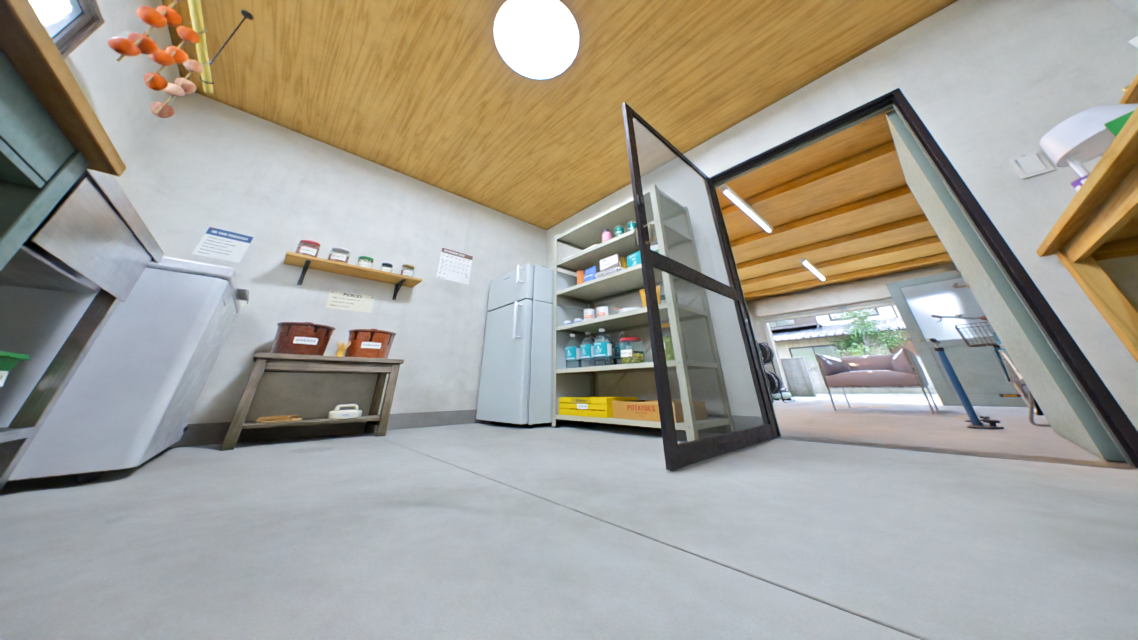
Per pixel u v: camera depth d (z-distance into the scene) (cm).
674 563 42.9
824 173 282.2
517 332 215.6
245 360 162.2
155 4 138.0
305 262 182.3
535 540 49.9
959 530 51.9
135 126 154.6
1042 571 40.3
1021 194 114.7
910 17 149.8
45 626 32.4
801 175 293.5
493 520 57.7
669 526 54.5
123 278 83.8
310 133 213.6
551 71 168.0
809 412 295.8
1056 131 88.7
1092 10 114.6
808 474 86.0
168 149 168.5
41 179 45.9
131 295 96.3
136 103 149.3
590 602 35.2
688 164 192.0
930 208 174.9
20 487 81.1
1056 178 110.1
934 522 55.0
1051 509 60.2
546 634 30.7
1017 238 112.6
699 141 223.8
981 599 35.1
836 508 61.8
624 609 34.1
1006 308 120.9
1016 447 120.3
